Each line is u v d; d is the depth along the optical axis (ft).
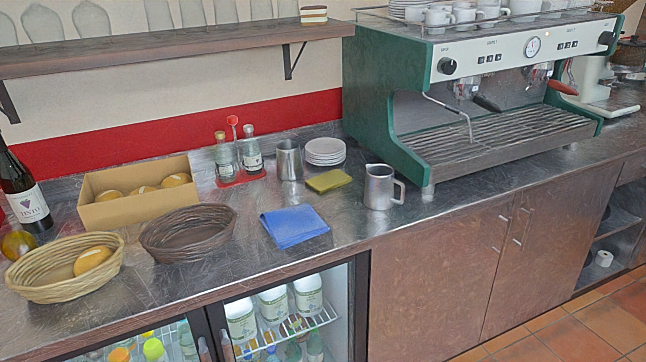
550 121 4.387
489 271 4.585
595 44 4.007
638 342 5.735
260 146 4.663
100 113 3.866
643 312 6.190
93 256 2.966
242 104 4.422
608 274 6.289
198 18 3.852
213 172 4.449
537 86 4.307
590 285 6.175
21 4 3.259
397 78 3.596
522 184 3.985
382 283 3.851
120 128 4.003
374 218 3.578
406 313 4.258
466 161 3.740
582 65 5.427
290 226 3.468
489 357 5.616
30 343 2.541
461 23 3.246
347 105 4.642
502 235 4.359
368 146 4.412
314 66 4.577
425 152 4.193
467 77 3.687
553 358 5.566
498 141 4.359
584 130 4.316
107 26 3.573
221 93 4.270
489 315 5.069
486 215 4.066
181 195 3.680
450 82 3.798
